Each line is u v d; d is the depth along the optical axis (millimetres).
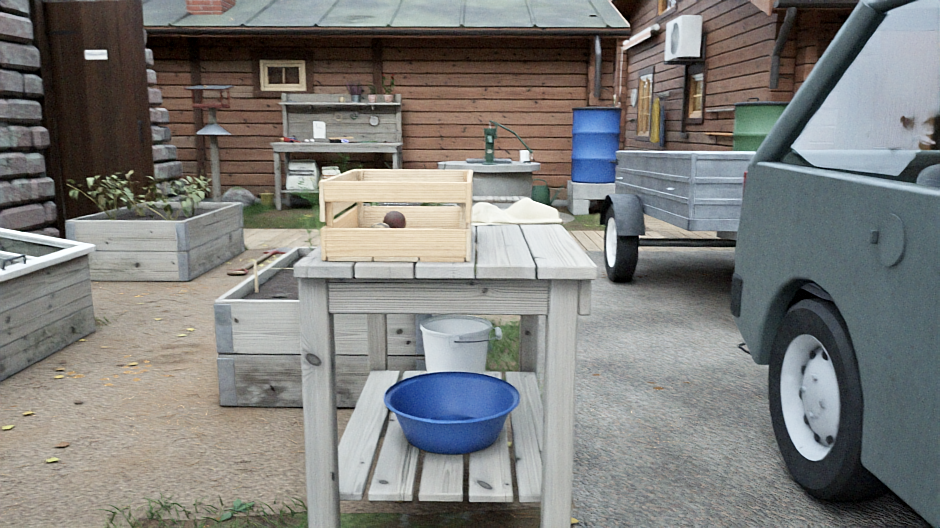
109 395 2816
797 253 2093
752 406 2736
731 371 3128
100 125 6046
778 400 2268
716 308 4219
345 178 1649
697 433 2492
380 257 1440
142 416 2615
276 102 9478
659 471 2215
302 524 1904
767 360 2399
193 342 3509
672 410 2694
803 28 6887
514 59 9340
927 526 1916
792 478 2175
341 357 2663
